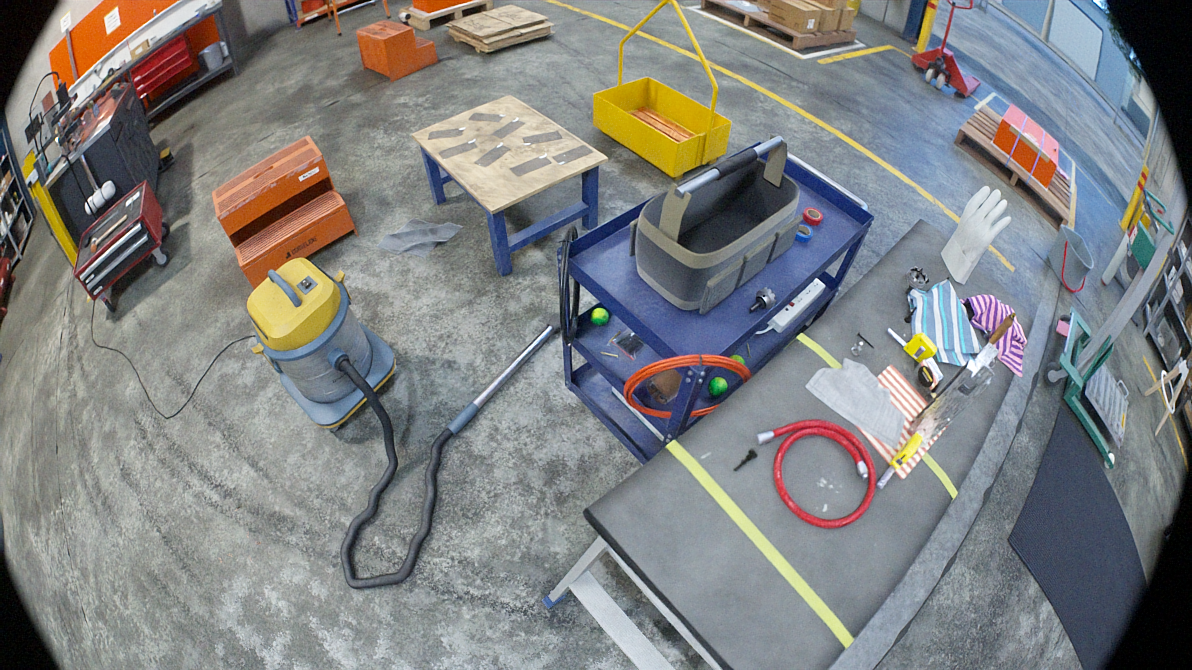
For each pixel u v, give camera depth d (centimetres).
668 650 122.3
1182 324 124.2
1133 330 186.8
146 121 331.4
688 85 307.5
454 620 127.4
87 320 195.6
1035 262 218.3
